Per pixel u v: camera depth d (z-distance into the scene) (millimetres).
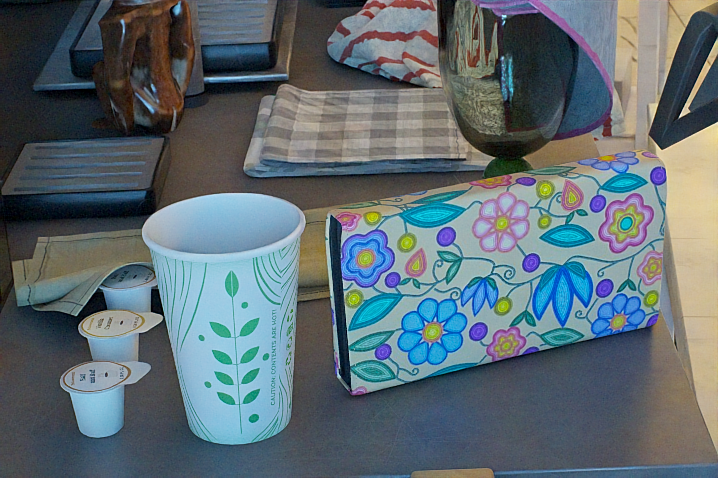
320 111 1253
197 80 1298
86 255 1025
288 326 803
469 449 802
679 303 1083
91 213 1093
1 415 854
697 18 718
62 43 1436
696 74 745
